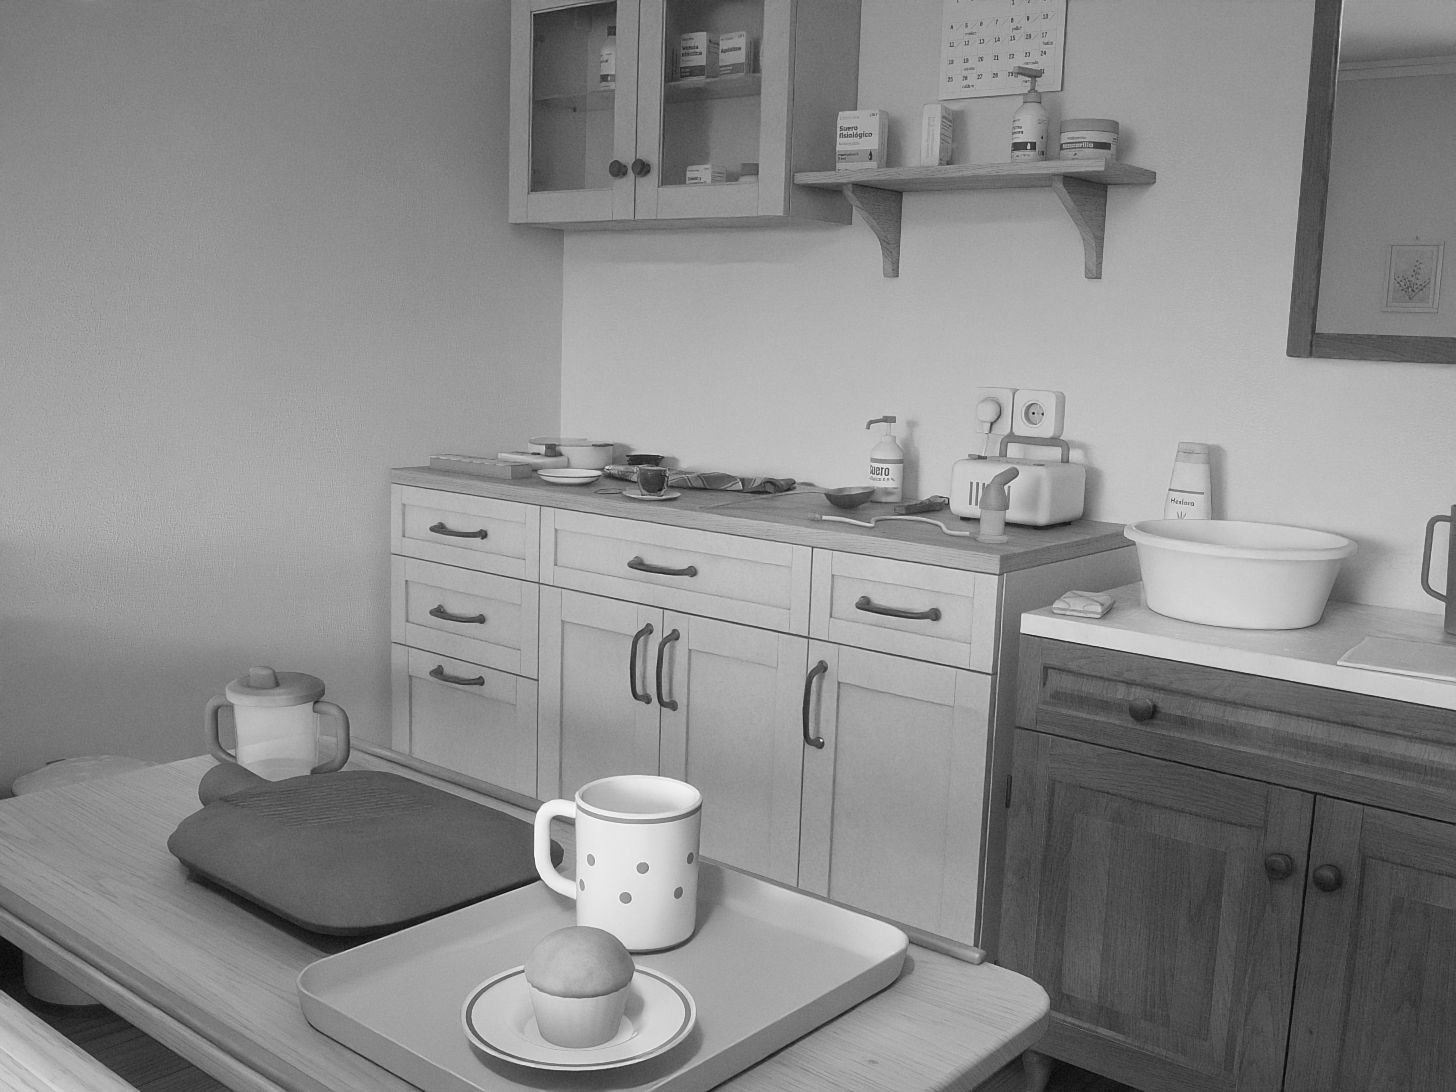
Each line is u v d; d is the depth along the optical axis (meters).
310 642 2.941
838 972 0.895
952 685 2.176
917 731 2.234
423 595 2.986
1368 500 2.253
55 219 2.431
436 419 3.118
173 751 2.732
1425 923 1.768
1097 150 2.342
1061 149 2.380
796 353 2.940
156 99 2.541
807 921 0.954
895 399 2.799
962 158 2.652
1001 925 2.162
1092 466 2.549
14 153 2.364
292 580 2.889
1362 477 2.255
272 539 2.842
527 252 3.256
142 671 2.662
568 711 2.738
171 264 2.604
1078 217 2.422
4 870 1.010
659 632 2.554
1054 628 2.056
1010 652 2.164
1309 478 2.308
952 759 2.188
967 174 2.424
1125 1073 2.053
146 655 2.665
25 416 2.436
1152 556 2.082
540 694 2.772
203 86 2.606
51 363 2.459
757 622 2.408
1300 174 2.268
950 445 2.730
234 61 2.646
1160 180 2.416
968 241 2.661
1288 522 2.337
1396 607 2.242
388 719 3.120
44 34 2.375
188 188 2.610
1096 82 2.470
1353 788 1.808
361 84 2.863
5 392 2.405
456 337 3.131
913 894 2.269
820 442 2.924
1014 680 2.186
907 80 2.709
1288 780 1.861
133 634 2.639
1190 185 2.384
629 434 3.263
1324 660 1.837
